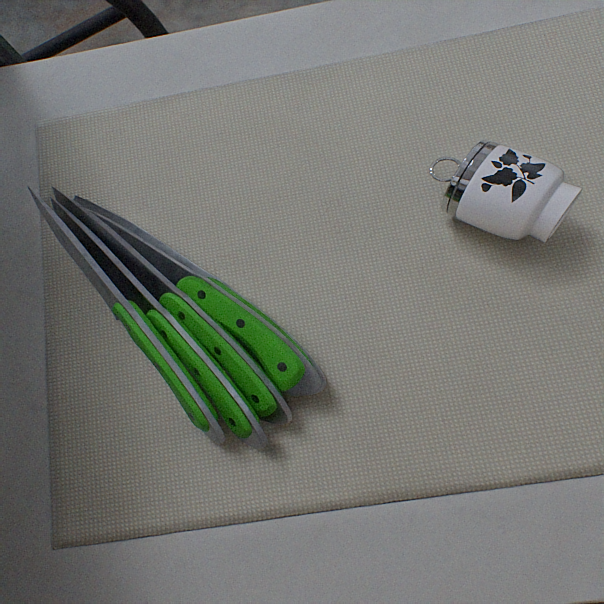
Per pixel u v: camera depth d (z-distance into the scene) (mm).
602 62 459
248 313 398
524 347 402
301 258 443
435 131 460
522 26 478
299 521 388
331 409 406
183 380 386
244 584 381
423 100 469
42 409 434
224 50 509
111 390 431
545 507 372
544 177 369
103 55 524
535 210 371
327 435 401
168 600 384
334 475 393
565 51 466
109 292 413
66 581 396
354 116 473
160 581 388
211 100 495
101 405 428
